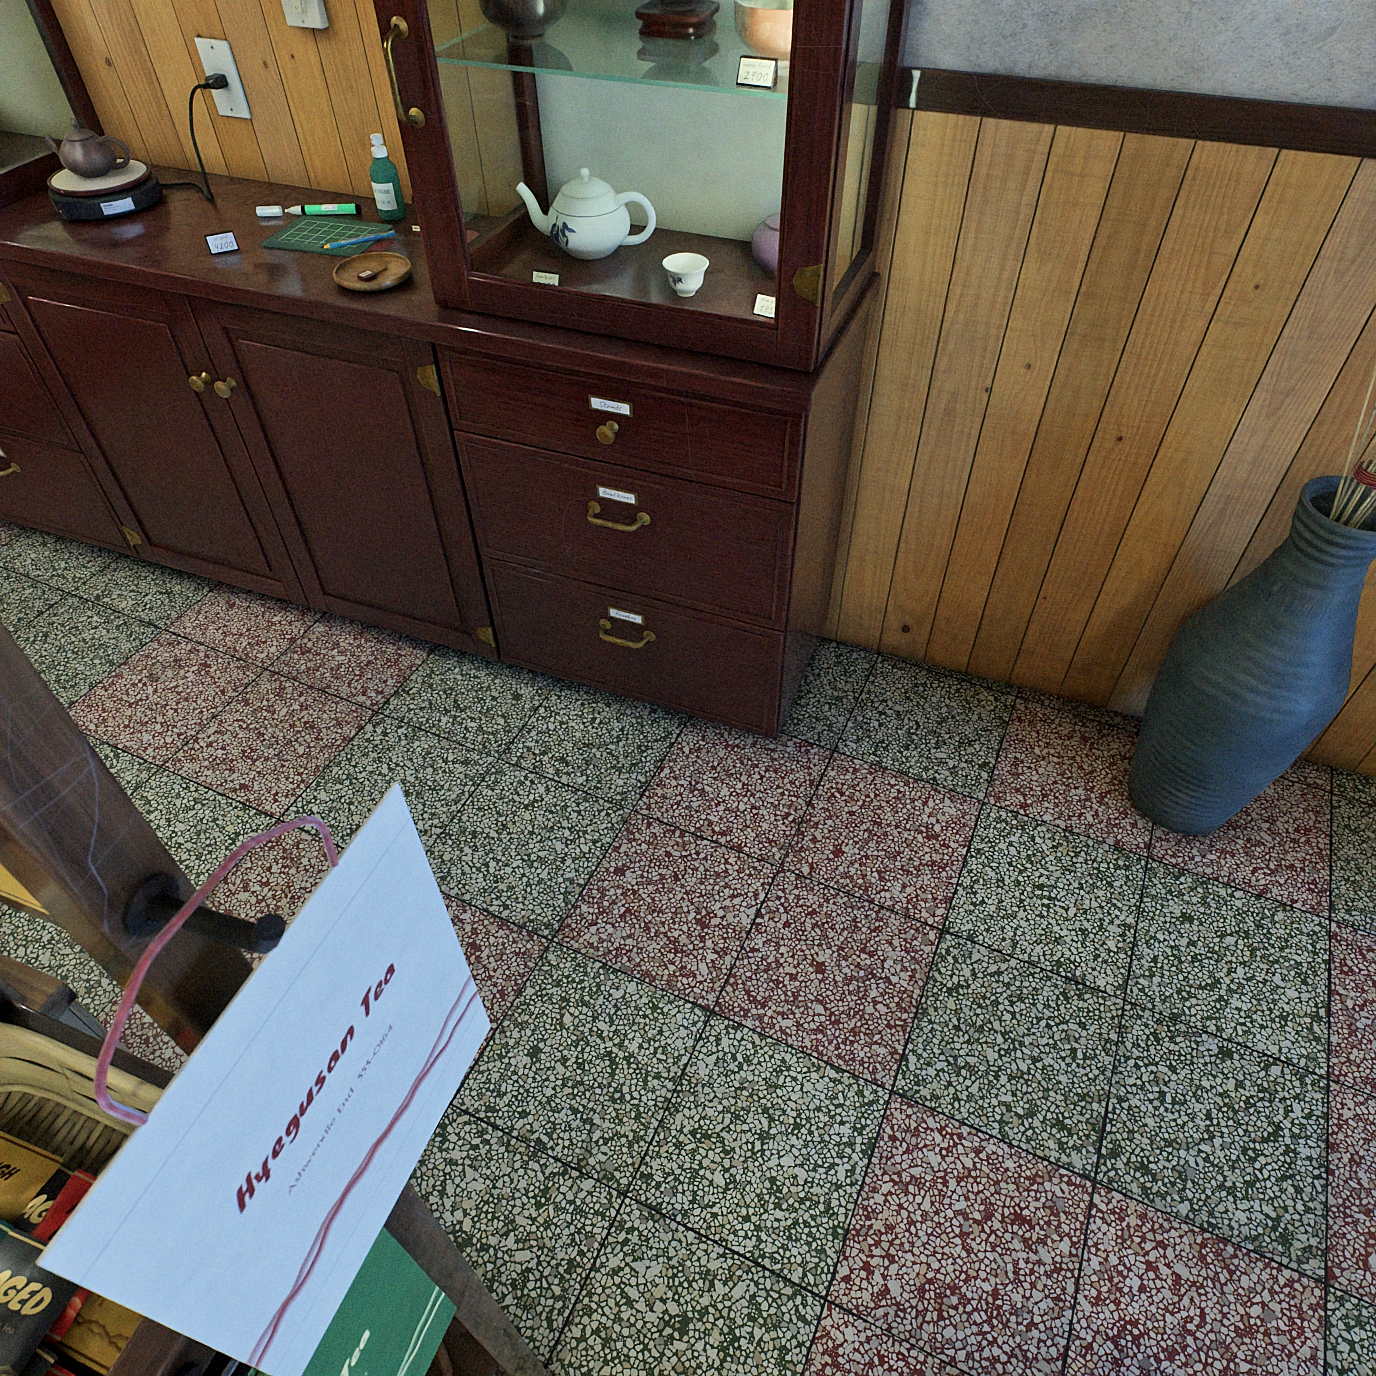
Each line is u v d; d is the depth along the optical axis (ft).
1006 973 5.183
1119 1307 4.125
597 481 5.064
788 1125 4.652
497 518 5.541
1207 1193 4.430
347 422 5.444
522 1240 4.320
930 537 6.049
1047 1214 4.375
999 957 5.248
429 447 5.336
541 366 4.681
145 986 1.094
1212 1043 4.911
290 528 6.325
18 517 7.535
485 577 5.949
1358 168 4.007
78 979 5.203
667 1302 4.151
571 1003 5.086
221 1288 1.221
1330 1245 4.280
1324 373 4.583
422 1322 1.999
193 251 5.245
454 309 4.742
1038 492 5.560
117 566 7.615
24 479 7.120
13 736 0.835
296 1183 1.330
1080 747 6.261
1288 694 4.736
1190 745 5.170
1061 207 4.505
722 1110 4.703
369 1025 1.410
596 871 5.644
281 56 5.345
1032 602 6.105
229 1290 1.240
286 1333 1.416
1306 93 3.925
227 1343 1.269
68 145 5.428
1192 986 5.123
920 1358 4.007
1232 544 5.348
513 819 5.905
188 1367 1.349
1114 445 5.203
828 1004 5.071
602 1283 4.202
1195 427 4.977
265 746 6.323
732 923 5.403
